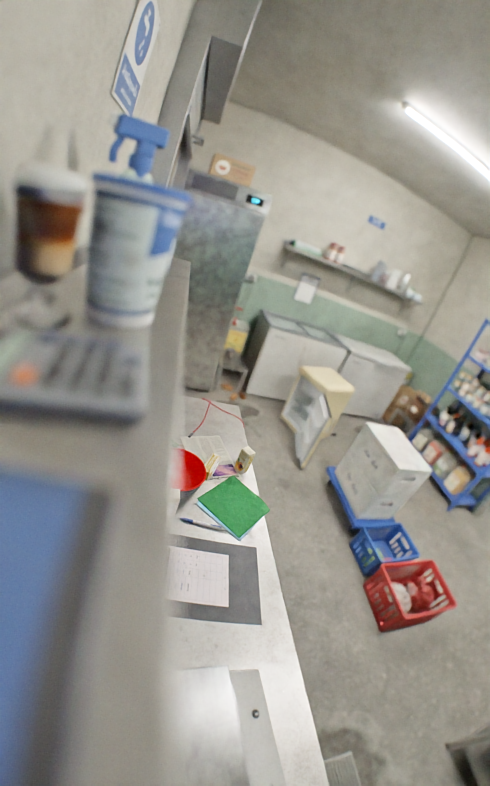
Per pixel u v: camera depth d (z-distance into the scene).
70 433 0.189
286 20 0.965
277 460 2.580
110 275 0.310
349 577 1.776
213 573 0.730
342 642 1.389
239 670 0.494
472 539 2.429
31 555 0.107
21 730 0.057
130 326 0.358
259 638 0.620
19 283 0.315
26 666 0.074
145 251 0.306
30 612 0.089
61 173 0.211
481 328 2.646
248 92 1.924
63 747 0.058
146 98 0.585
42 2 0.145
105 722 0.076
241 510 0.939
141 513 0.160
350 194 2.814
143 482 0.178
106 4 0.231
